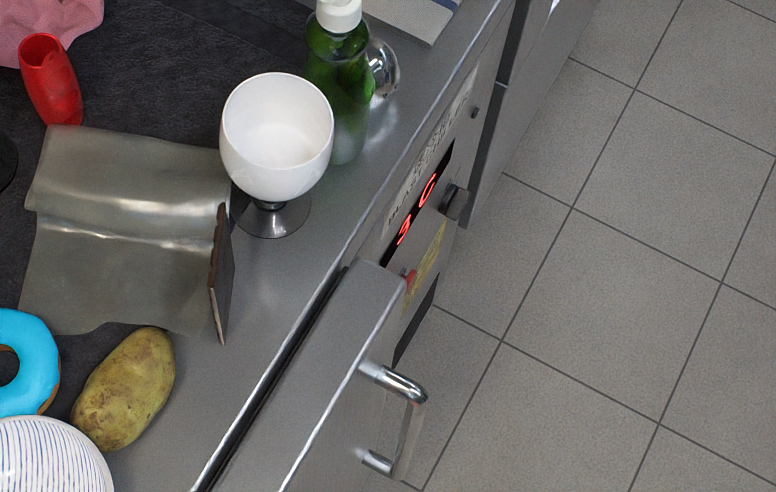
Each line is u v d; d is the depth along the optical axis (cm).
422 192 120.5
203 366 91.9
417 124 103.3
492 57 121.4
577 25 188.3
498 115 151.5
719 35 228.6
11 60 100.1
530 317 199.1
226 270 89.4
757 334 200.7
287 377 92.6
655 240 207.4
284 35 105.9
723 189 213.1
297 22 106.7
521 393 192.9
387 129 102.8
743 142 217.9
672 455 190.1
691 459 190.0
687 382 195.9
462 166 140.2
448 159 126.4
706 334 200.0
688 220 209.7
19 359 87.9
